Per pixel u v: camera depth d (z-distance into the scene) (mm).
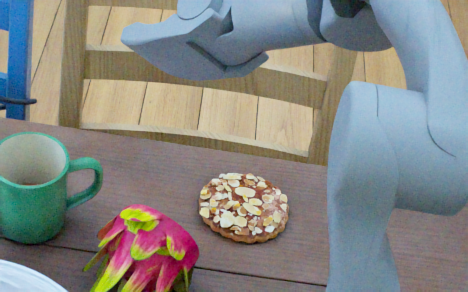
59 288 895
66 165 937
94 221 1012
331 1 705
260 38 801
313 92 1238
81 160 959
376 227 508
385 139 481
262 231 1016
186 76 901
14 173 994
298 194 1078
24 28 1274
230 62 857
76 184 1047
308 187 1088
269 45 806
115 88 2298
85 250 985
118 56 1221
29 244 979
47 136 964
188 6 829
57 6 2506
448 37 513
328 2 742
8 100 1285
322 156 1286
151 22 2502
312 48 2509
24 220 946
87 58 1218
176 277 919
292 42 791
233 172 1090
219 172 1087
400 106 489
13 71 1317
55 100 2242
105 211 1024
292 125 2283
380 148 480
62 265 965
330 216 522
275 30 785
